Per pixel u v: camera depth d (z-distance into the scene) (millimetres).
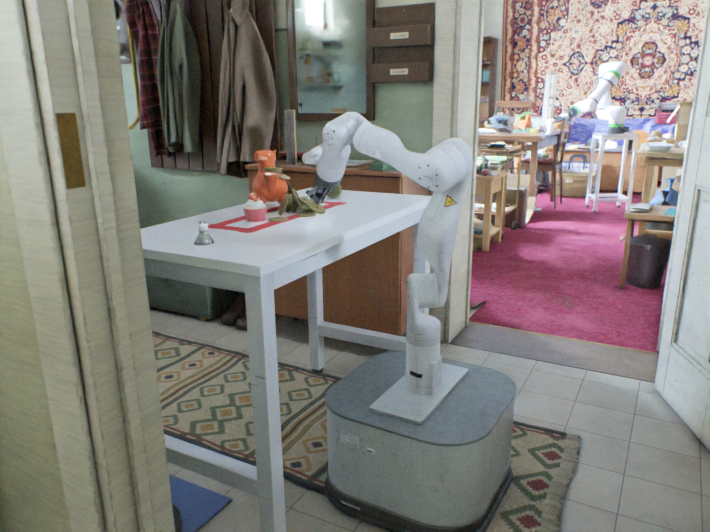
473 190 2725
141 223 3530
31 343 938
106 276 874
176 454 1532
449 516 1461
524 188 5013
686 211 2033
